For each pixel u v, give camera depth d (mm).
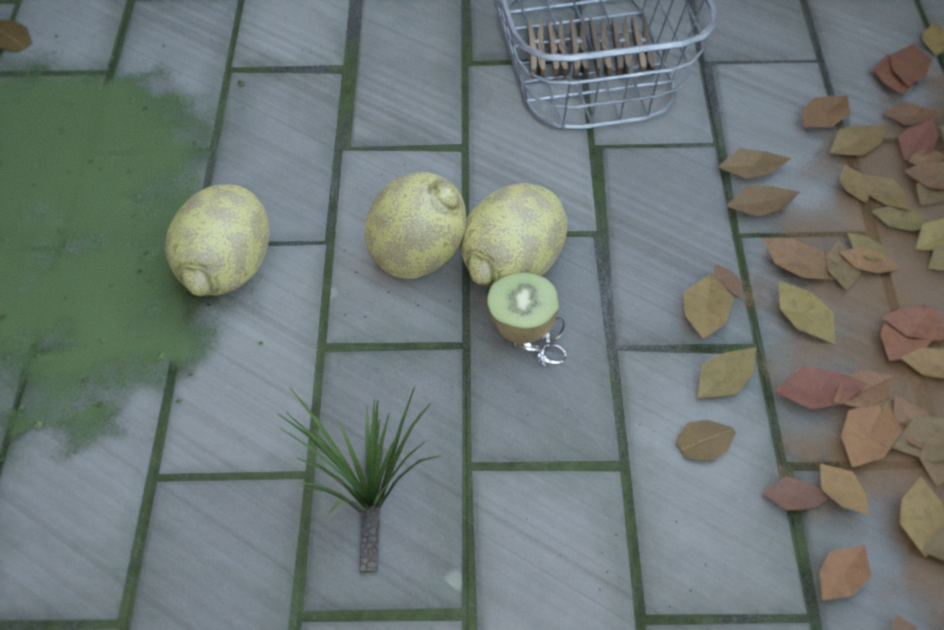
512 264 892
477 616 773
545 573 786
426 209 876
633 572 791
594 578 783
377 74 1106
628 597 775
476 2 1172
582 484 828
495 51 1125
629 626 762
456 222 889
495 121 1064
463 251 911
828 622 764
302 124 1067
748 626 761
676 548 796
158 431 867
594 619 765
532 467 843
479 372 889
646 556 793
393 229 883
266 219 928
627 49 967
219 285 899
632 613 770
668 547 797
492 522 811
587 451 846
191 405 878
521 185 920
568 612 769
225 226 892
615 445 850
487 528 808
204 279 891
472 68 1110
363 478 808
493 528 808
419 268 902
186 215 898
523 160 1032
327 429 861
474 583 787
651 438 851
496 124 1061
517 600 775
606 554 794
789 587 778
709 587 778
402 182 891
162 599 779
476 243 896
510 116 1068
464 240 908
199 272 889
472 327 918
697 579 782
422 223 877
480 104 1078
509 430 857
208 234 886
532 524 809
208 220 891
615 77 995
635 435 853
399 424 781
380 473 800
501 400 873
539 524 809
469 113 1076
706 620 770
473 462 844
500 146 1044
